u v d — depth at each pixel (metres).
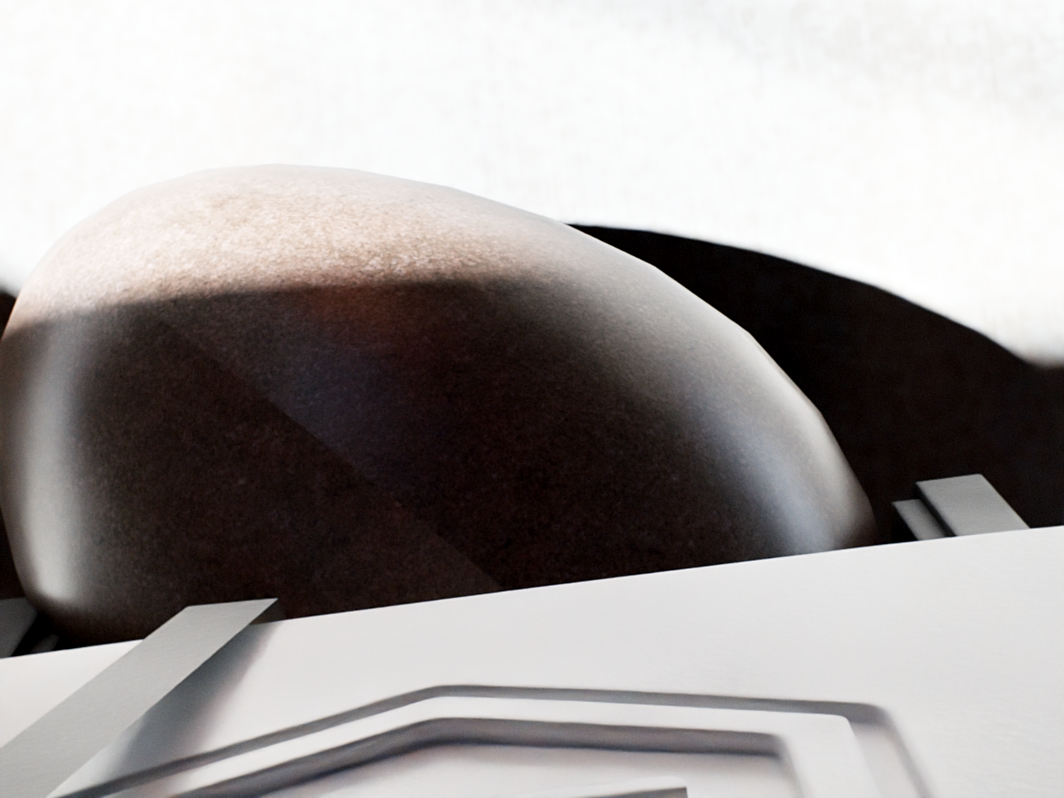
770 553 0.188
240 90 0.242
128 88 0.242
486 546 0.181
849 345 0.243
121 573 0.190
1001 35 0.247
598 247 0.204
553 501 0.182
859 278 0.244
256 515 0.184
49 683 0.132
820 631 0.124
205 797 0.112
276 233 0.196
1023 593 0.127
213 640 0.130
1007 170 0.246
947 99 0.246
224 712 0.122
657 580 0.137
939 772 0.103
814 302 0.244
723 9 0.245
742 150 0.244
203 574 0.186
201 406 0.188
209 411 0.188
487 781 0.111
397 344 0.187
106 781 0.114
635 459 0.185
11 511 0.202
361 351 0.187
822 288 0.244
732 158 0.244
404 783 0.112
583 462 0.184
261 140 0.242
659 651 0.123
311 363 0.187
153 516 0.188
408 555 0.181
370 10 0.243
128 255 0.199
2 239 0.240
